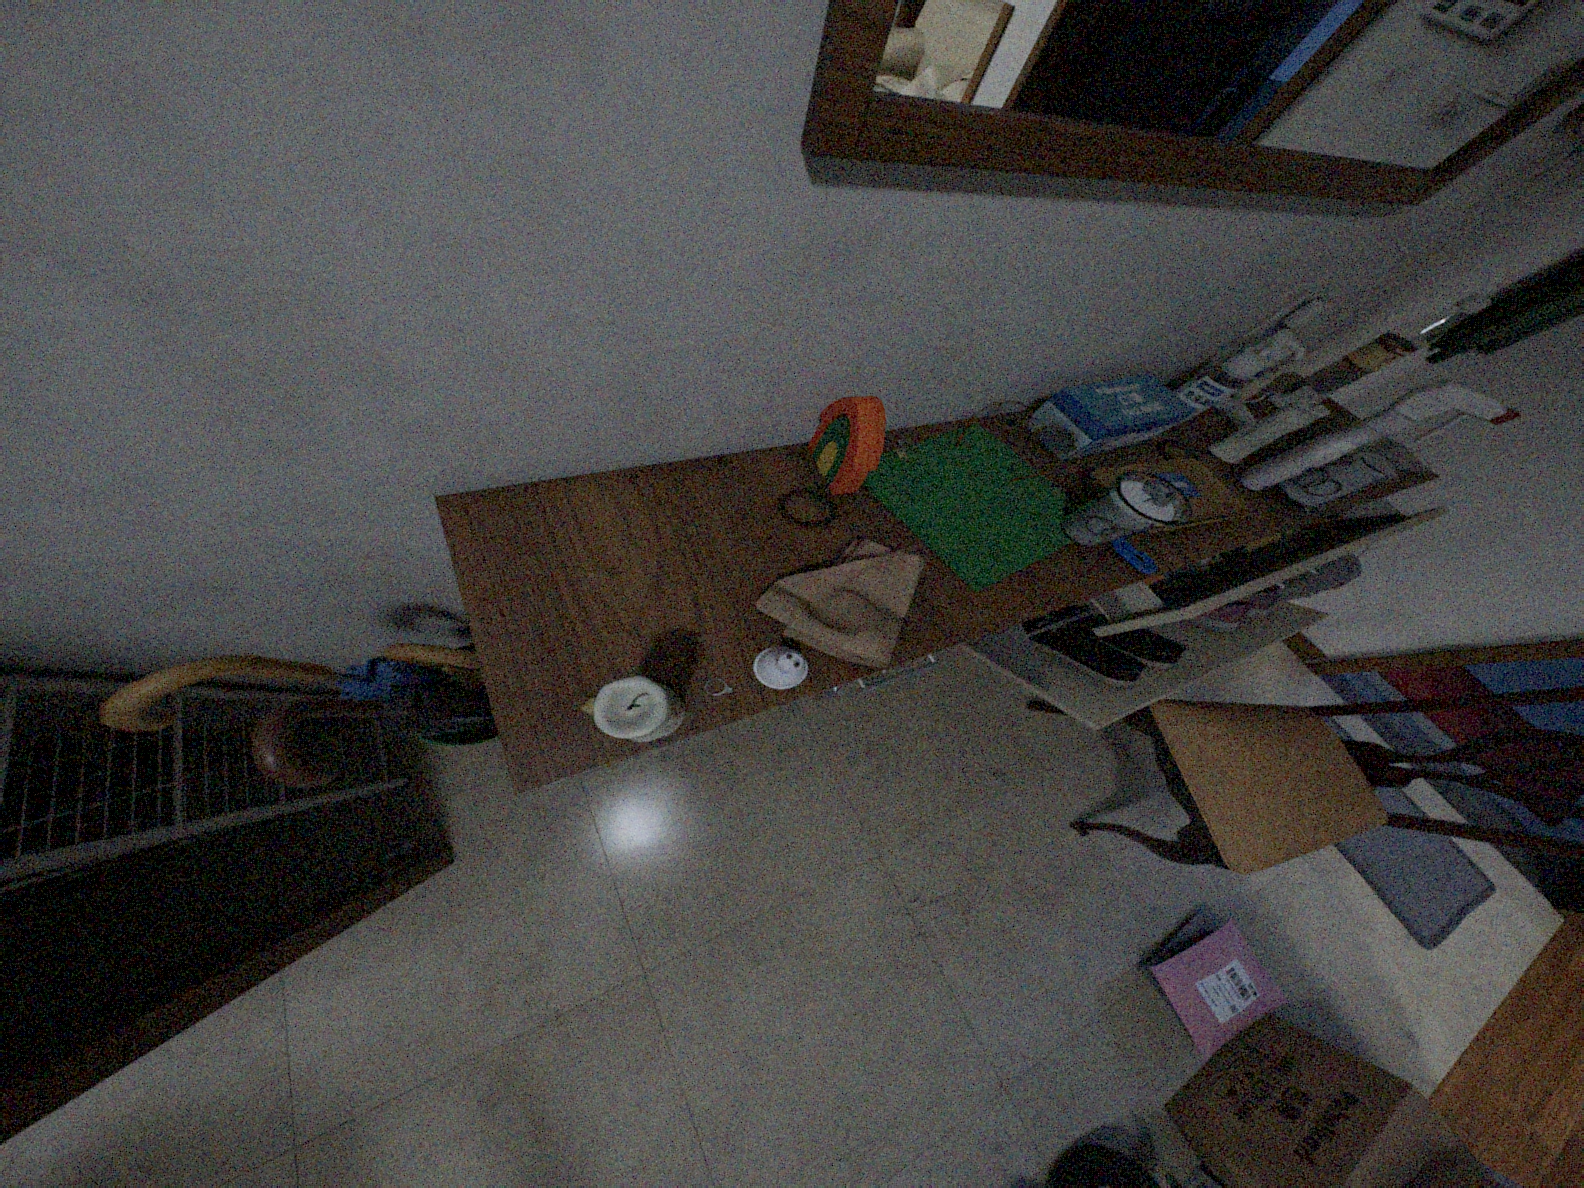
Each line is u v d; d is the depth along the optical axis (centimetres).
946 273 37.4
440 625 76.7
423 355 29.8
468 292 26.9
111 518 34.3
